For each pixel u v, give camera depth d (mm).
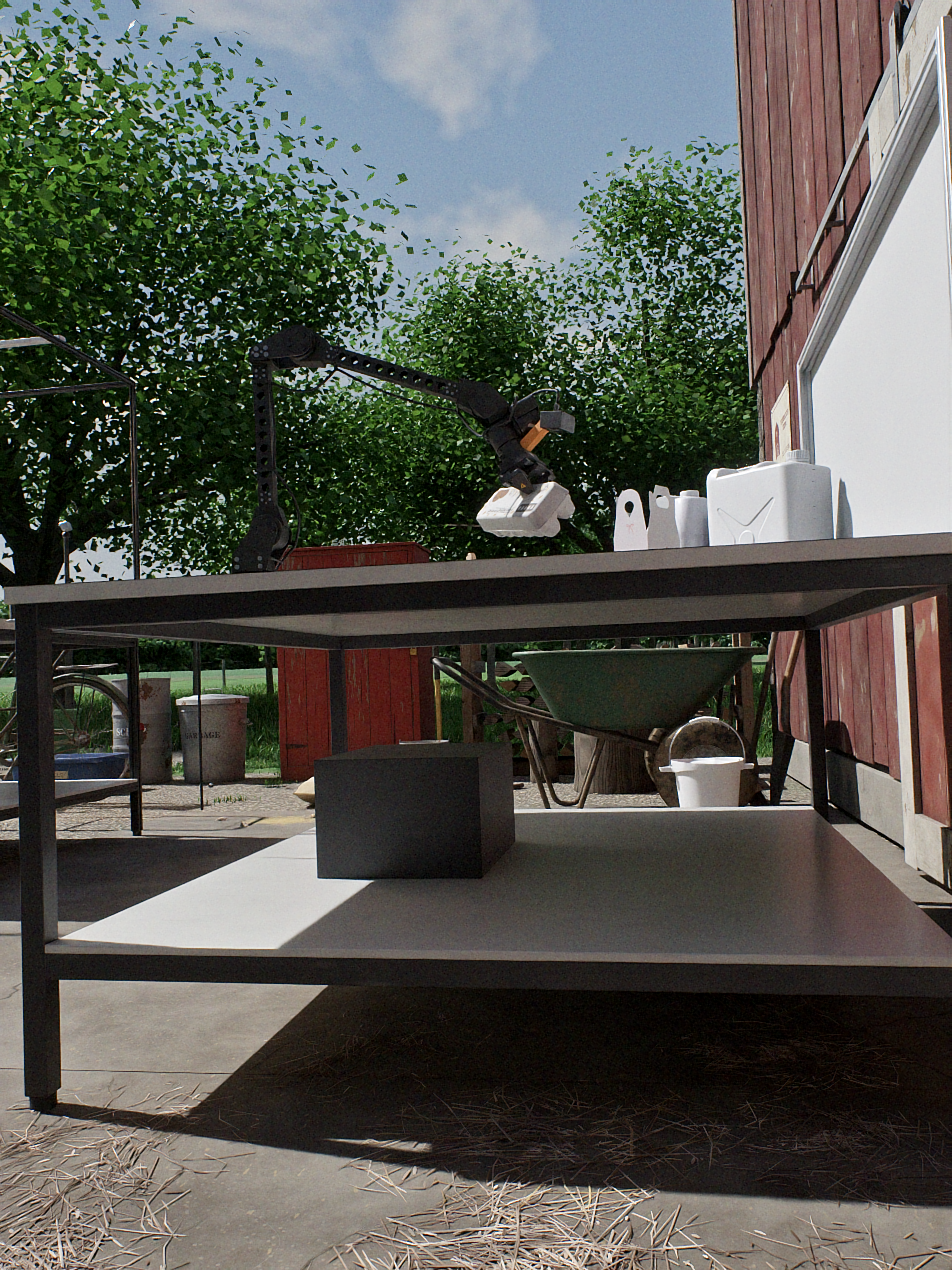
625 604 1917
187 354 16823
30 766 1444
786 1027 1653
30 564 16450
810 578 1256
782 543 1254
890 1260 999
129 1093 1482
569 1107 1380
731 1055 1545
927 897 2542
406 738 6172
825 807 2547
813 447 2592
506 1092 1437
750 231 5890
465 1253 1034
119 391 11967
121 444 12186
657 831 2260
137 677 4163
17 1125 1385
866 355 1907
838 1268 989
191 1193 1181
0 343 3730
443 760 1815
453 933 1415
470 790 1804
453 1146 1272
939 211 1388
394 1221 1101
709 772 3539
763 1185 1153
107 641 3958
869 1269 985
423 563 1337
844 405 2153
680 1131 1296
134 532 4191
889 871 2878
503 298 20609
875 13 3001
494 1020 1742
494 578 1330
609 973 1288
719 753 3916
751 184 5759
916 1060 1500
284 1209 1138
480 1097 1423
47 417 10839
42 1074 1428
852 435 2078
